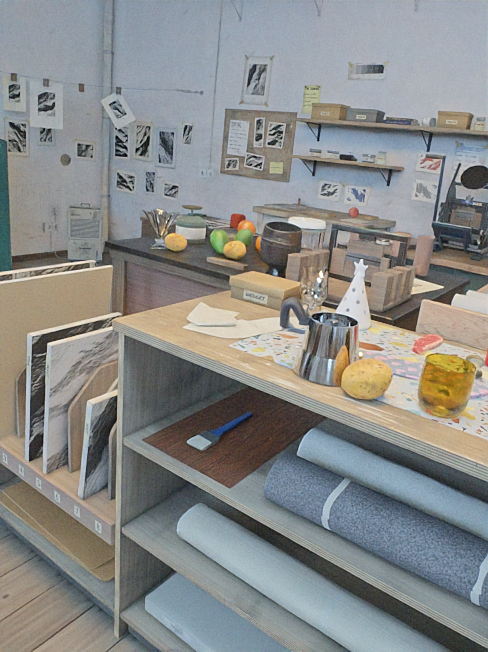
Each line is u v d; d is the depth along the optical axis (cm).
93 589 142.3
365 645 96.0
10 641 134.3
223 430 124.5
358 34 380.4
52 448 143.2
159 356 122.1
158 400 126.0
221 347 101.4
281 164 438.6
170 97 496.1
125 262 189.3
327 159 386.1
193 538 119.8
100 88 535.8
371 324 124.8
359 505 91.4
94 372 144.6
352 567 88.6
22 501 171.2
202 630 128.5
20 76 466.1
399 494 100.8
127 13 506.6
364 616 99.4
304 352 91.3
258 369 93.1
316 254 153.4
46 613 143.6
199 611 133.8
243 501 101.9
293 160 432.9
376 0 367.8
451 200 326.8
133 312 193.6
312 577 107.4
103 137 546.2
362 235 153.1
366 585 116.9
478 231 318.8
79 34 500.7
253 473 111.0
